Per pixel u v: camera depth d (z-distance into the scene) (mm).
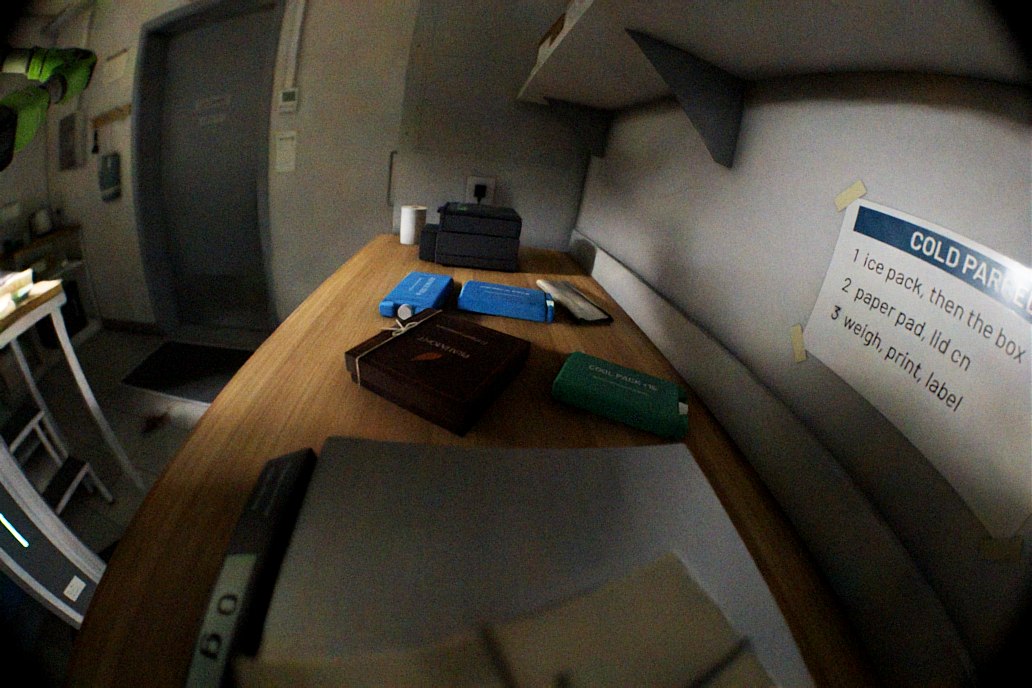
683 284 528
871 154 182
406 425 328
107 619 67
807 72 225
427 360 364
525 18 757
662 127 575
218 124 1331
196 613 114
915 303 156
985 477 69
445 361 368
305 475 204
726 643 68
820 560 196
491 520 185
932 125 105
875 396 193
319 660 56
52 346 1007
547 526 185
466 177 991
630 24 287
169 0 673
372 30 1131
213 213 1582
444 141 929
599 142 856
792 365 303
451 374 349
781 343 322
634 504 205
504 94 877
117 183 1112
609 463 238
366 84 1266
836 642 123
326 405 329
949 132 90
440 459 221
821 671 106
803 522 232
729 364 387
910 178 145
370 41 1159
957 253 110
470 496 198
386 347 374
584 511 198
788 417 284
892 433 170
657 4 225
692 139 484
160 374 1372
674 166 546
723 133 373
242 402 300
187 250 1648
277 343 410
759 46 227
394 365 346
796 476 257
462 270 781
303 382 353
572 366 416
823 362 259
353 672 56
